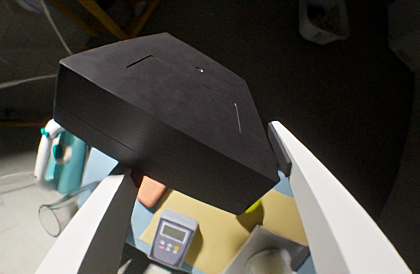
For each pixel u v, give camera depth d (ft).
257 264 1.214
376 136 4.128
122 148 0.218
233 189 0.245
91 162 1.416
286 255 1.264
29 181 1.609
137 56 0.287
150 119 0.194
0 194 1.047
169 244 1.225
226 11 4.297
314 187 0.167
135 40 0.346
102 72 0.195
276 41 4.250
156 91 0.235
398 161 4.078
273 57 4.249
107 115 0.194
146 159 0.224
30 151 2.156
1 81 2.134
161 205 1.389
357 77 4.167
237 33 4.282
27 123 2.375
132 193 0.235
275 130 0.288
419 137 3.442
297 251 1.294
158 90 0.240
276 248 1.281
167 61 0.347
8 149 1.728
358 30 4.171
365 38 4.160
